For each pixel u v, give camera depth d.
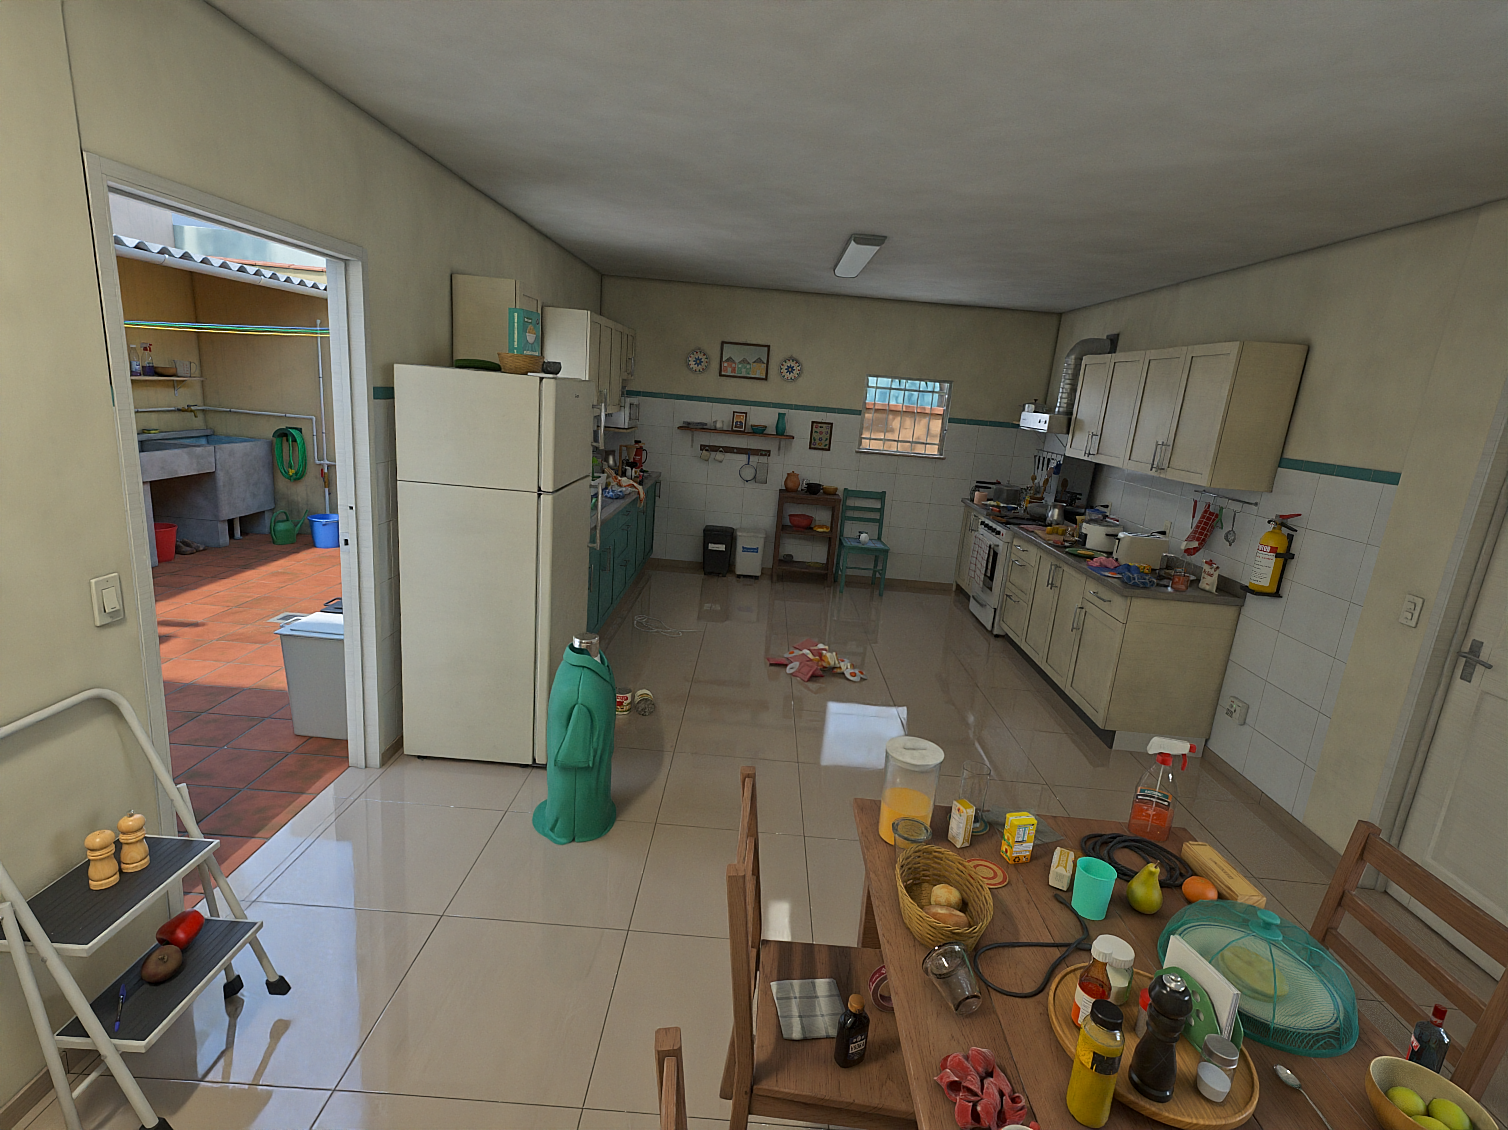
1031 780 3.632
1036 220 3.447
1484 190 2.609
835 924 2.534
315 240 2.493
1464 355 2.775
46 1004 1.767
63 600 1.707
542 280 4.960
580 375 5.075
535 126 2.723
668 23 1.849
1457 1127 1.098
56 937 1.582
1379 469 3.102
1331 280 3.463
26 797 1.666
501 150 3.067
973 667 5.118
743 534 6.801
